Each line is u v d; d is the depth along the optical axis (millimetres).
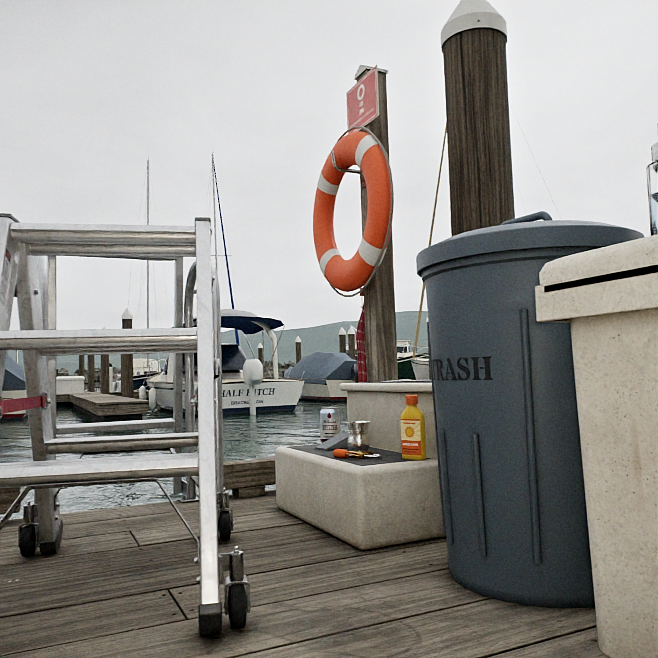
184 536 1729
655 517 783
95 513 2071
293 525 1820
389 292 2430
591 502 874
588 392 874
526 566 1146
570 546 1129
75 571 1444
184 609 1185
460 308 1229
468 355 1216
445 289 1264
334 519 1650
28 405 1352
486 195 2315
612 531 842
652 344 783
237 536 1715
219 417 1915
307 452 1888
